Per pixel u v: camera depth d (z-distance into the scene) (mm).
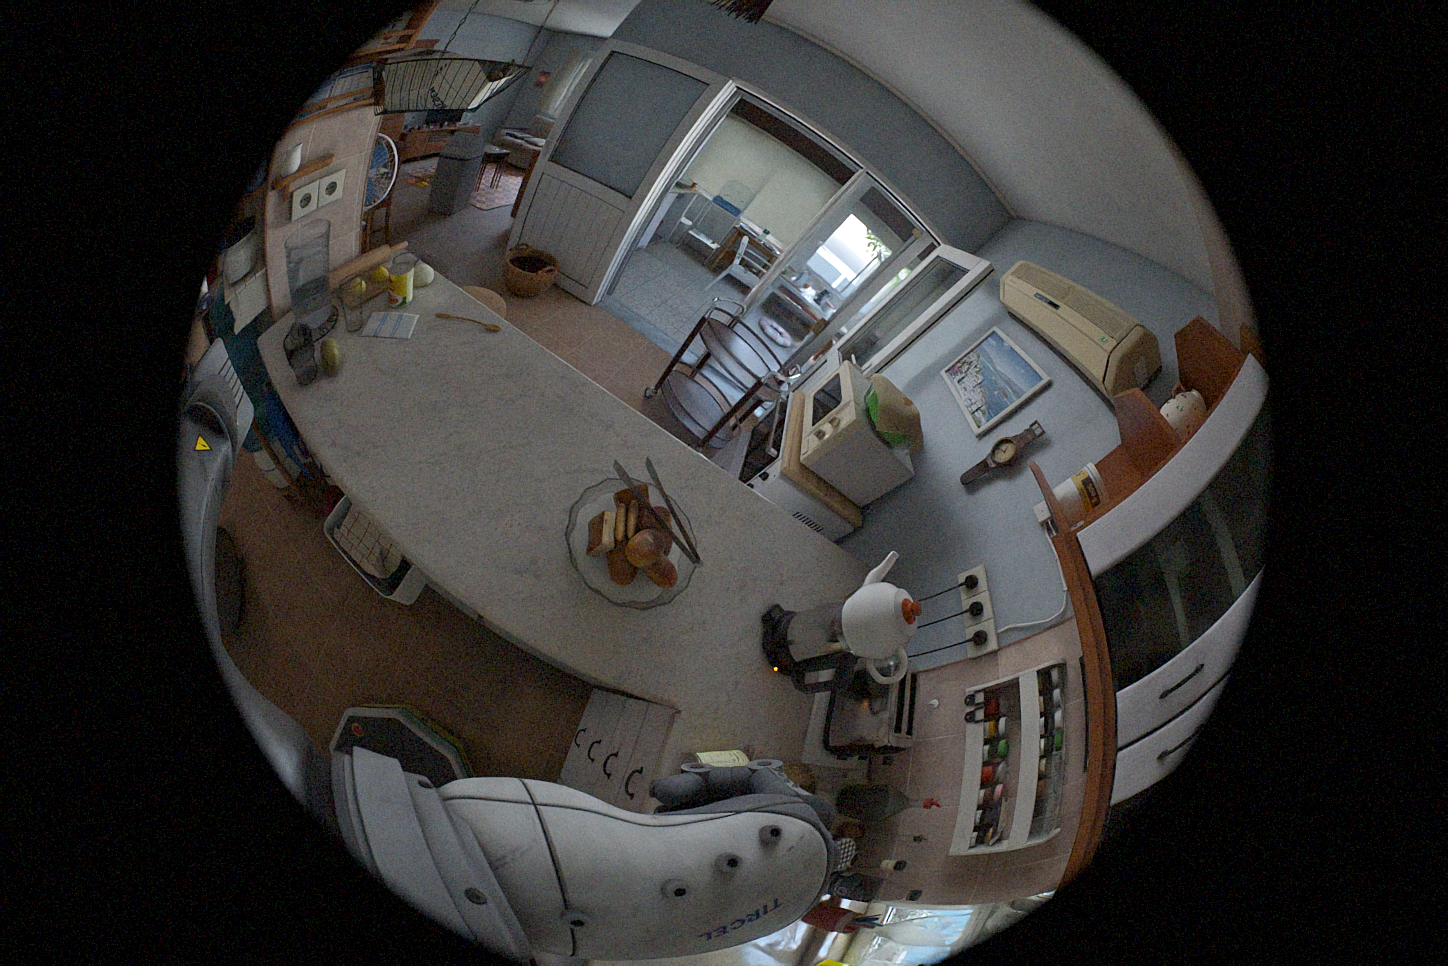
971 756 378
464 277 1758
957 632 692
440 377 554
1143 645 198
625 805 419
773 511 943
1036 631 490
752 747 518
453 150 1415
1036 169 647
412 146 1655
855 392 1176
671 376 2214
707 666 586
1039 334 848
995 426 945
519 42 1436
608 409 799
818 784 516
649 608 594
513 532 518
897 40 472
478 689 833
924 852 273
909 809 413
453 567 418
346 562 698
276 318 225
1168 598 133
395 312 522
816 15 541
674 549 691
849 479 1207
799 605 806
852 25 514
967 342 1284
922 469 1188
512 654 999
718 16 759
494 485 537
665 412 2238
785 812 56
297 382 284
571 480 644
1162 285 289
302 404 289
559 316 2132
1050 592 511
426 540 407
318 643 435
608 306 2509
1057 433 688
